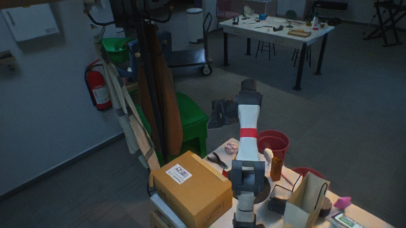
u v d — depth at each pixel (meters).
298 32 3.644
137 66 2.931
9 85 2.058
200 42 5.814
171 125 1.495
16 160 2.302
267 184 1.199
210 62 4.127
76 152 2.693
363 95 3.596
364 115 3.193
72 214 2.188
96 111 2.684
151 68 1.347
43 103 2.288
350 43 5.350
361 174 2.407
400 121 3.057
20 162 2.333
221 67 4.626
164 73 1.374
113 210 2.202
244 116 0.760
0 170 2.239
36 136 2.349
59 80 2.313
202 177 1.070
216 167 1.312
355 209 1.073
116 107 1.248
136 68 2.935
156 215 1.148
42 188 2.444
